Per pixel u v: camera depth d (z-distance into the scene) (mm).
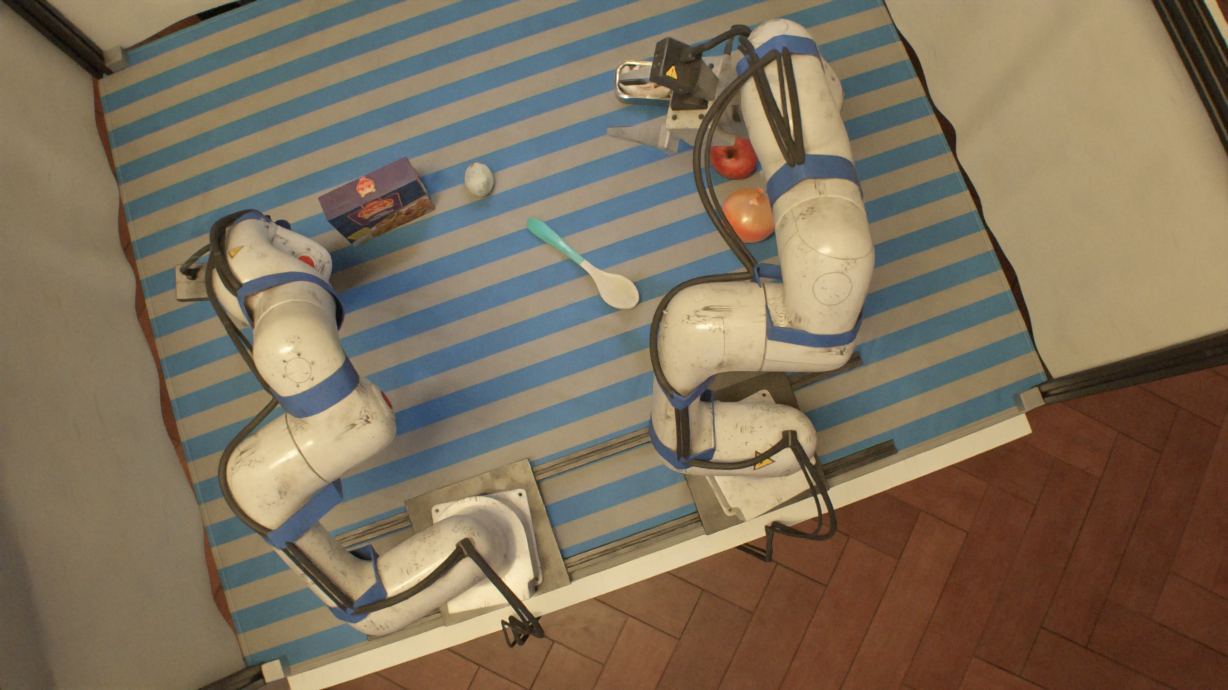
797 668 1998
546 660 2005
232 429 1260
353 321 1282
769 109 769
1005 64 1120
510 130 1324
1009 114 1135
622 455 1251
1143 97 872
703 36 1346
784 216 761
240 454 828
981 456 2067
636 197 1307
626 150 1318
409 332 1279
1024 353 1269
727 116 911
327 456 825
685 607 2021
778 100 773
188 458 1254
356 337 1279
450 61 1342
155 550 1095
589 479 1246
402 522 1219
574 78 1336
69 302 1093
